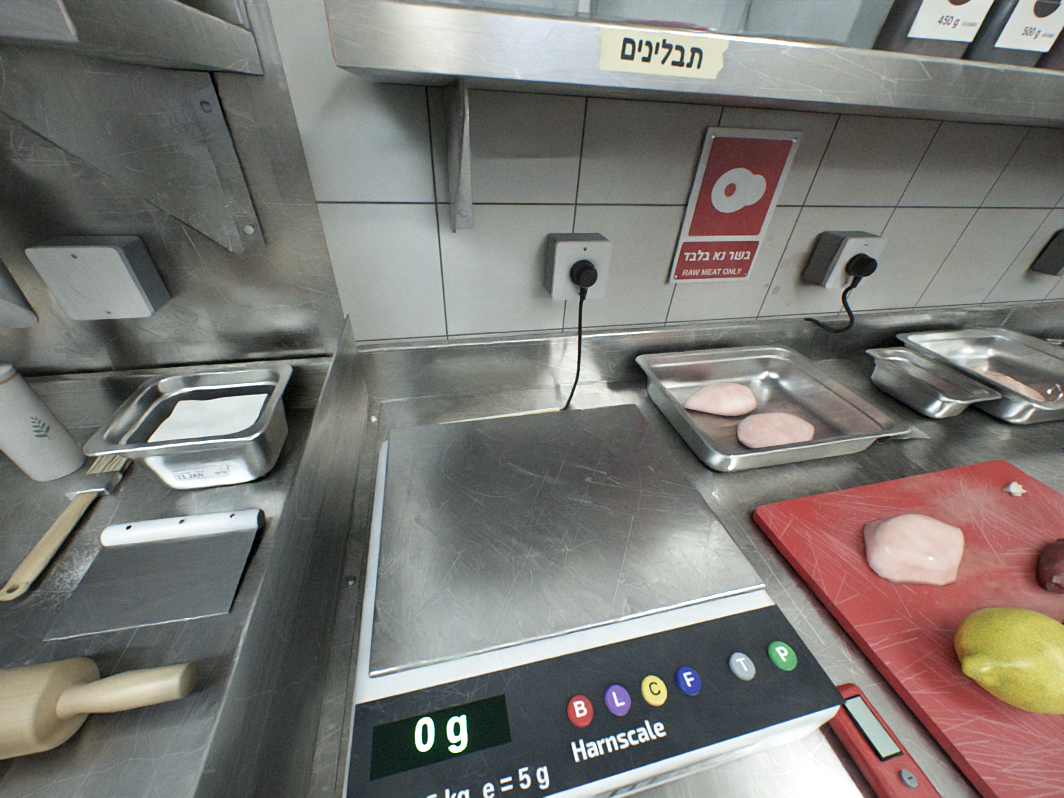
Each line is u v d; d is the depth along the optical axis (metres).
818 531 0.479
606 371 0.740
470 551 0.337
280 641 0.267
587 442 0.456
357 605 0.398
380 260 0.568
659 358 0.711
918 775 0.299
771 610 0.328
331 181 0.501
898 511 0.510
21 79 0.244
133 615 0.378
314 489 0.360
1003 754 0.315
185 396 0.544
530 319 0.676
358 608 0.396
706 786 0.302
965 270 0.837
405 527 0.353
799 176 0.635
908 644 0.379
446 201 0.543
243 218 0.496
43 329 0.524
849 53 0.308
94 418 0.583
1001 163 0.704
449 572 0.321
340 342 0.506
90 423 0.586
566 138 0.531
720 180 0.602
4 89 0.234
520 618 0.295
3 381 0.442
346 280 0.573
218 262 0.525
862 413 0.629
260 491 0.506
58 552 0.428
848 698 0.334
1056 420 0.719
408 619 0.291
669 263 0.673
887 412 0.602
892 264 0.783
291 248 0.534
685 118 0.549
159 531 0.431
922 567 0.427
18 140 0.419
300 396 0.636
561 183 0.562
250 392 0.564
